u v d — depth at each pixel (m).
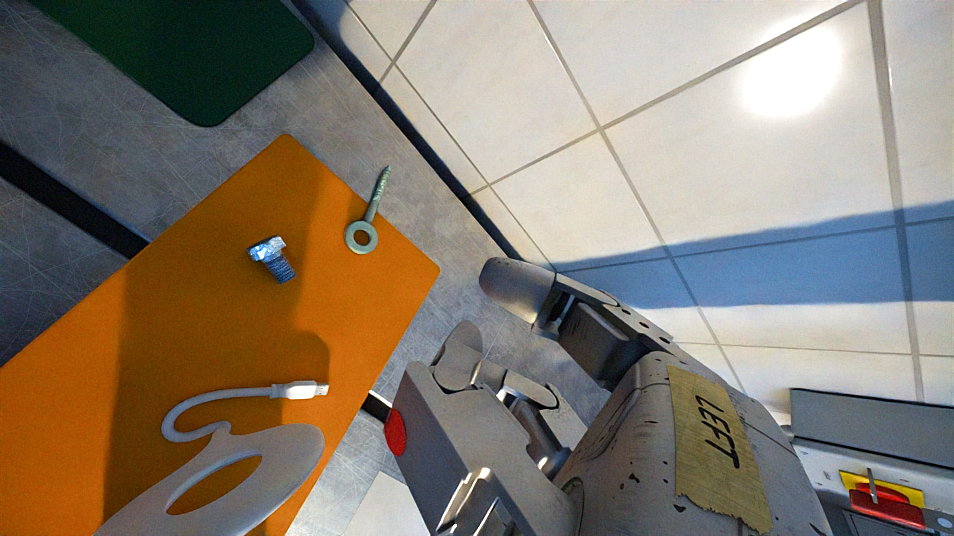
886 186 0.253
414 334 0.398
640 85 0.282
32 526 0.207
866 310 0.334
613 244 0.434
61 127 0.238
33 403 0.213
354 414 0.340
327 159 0.358
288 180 0.328
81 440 0.224
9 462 0.204
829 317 0.360
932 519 0.367
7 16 0.228
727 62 0.244
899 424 0.385
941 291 0.288
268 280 0.306
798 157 0.266
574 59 0.291
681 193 0.336
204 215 0.282
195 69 0.290
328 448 0.320
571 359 0.595
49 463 0.214
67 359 0.224
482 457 0.072
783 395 0.497
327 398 0.325
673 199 0.345
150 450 0.244
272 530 0.284
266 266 0.296
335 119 0.370
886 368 0.374
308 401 0.314
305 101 0.351
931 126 0.218
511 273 0.135
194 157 0.284
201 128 0.290
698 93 0.266
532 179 0.418
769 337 0.424
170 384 0.255
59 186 0.241
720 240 0.355
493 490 0.070
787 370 0.453
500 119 0.375
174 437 0.248
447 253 0.446
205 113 0.290
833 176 0.264
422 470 0.081
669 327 0.507
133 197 0.257
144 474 0.240
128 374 0.241
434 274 0.426
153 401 0.248
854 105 0.228
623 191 0.367
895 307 0.318
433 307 0.421
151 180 0.265
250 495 0.134
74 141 0.241
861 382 0.406
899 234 0.273
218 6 0.307
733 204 0.319
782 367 0.453
